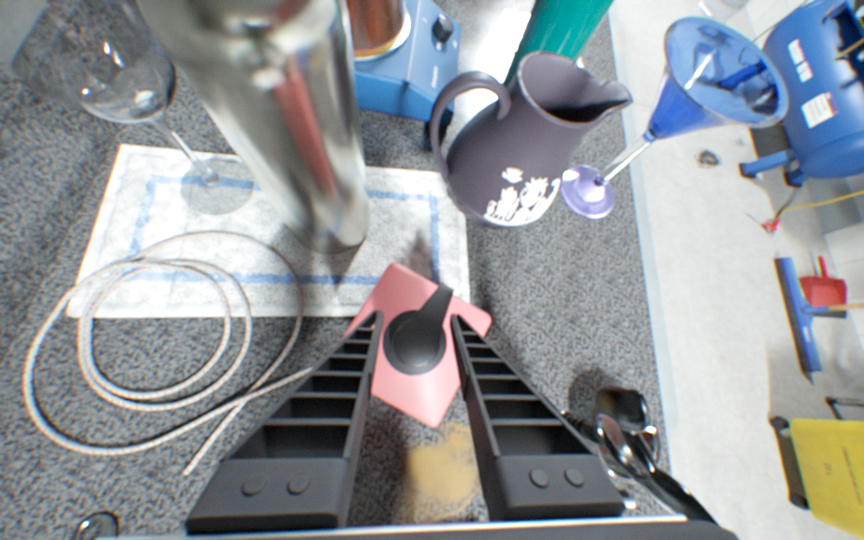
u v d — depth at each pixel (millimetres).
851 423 1127
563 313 353
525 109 220
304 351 292
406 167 373
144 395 257
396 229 342
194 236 298
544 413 98
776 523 1239
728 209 1717
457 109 414
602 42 513
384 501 268
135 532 234
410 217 349
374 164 366
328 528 63
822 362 1520
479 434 92
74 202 288
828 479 1157
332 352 113
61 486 234
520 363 326
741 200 1757
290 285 304
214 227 307
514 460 77
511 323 338
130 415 254
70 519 230
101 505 235
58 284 273
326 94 148
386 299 188
